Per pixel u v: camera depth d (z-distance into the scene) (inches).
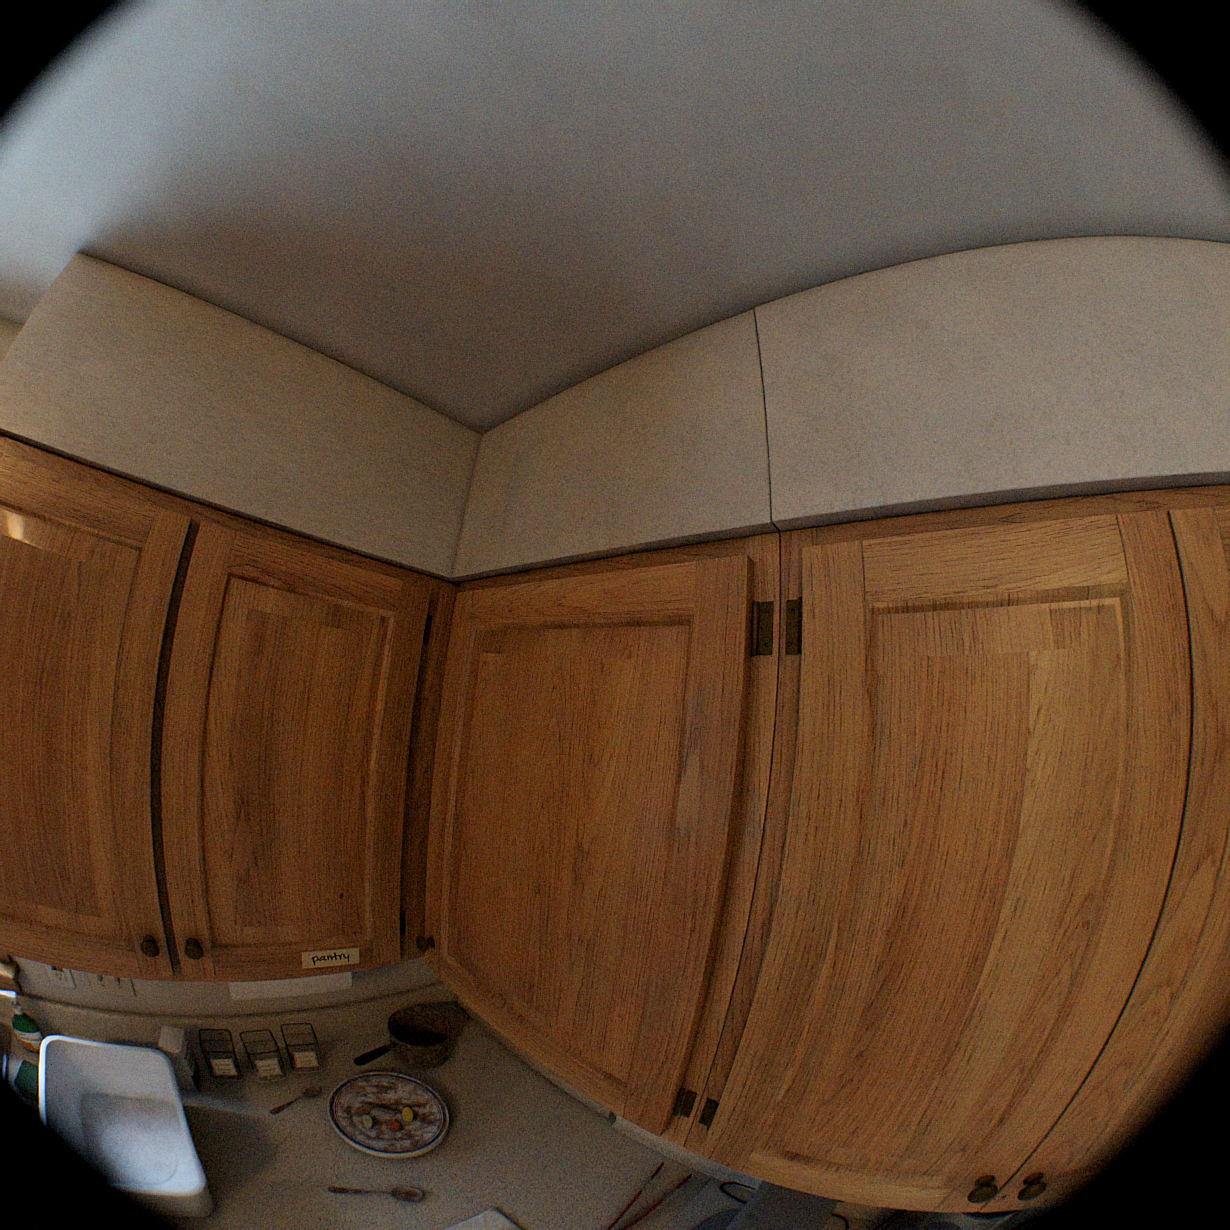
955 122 6.07
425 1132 16.11
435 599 30.63
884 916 9.78
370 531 26.12
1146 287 5.18
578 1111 22.38
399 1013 29.74
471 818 23.48
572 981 16.16
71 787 10.40
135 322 13.06
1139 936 3.42
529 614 24.00
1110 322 6.90
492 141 10.92
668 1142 17.67
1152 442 6.19
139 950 10.38
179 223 10.55
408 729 27.30
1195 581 5.01
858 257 13.95
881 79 5.84
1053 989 4.92
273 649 21.11
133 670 14.55
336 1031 25.60
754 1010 10.98
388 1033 28.57
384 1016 30.02
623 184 12.88
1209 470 4.38
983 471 10.73
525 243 16.16
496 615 26.04
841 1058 8.31
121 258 10.59
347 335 21.81
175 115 4.80
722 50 6.62
